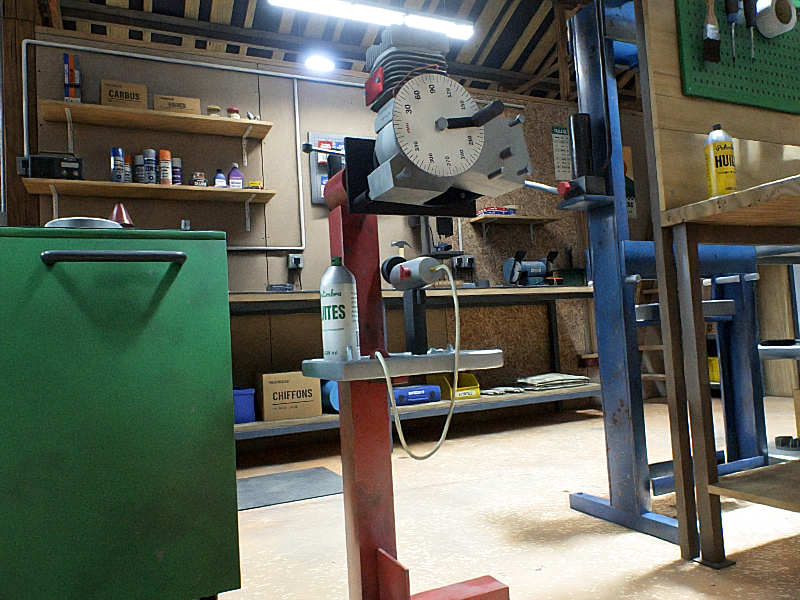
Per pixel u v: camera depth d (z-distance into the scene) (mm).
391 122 968
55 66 3263
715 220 1532
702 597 1332
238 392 3073
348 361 922
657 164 1591
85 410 1135
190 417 1212
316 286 3788
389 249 4021
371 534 1186
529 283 4042
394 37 947
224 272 1262
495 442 3355
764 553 1558
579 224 4734
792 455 2106
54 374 1118
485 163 1010
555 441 3278
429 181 962
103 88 3148
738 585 1381
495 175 990
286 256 3721
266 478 2768
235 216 3608
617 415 1838
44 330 1117
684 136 1625
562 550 1664
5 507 1071
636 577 1457
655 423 3668
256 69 3733
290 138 3791
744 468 1949
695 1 1662
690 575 1450
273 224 3702
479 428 3882
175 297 1218
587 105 1914
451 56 7316
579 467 2636
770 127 1785
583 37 1921
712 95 1662
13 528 1073
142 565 1155
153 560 1164
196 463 1210
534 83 7129
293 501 2350
